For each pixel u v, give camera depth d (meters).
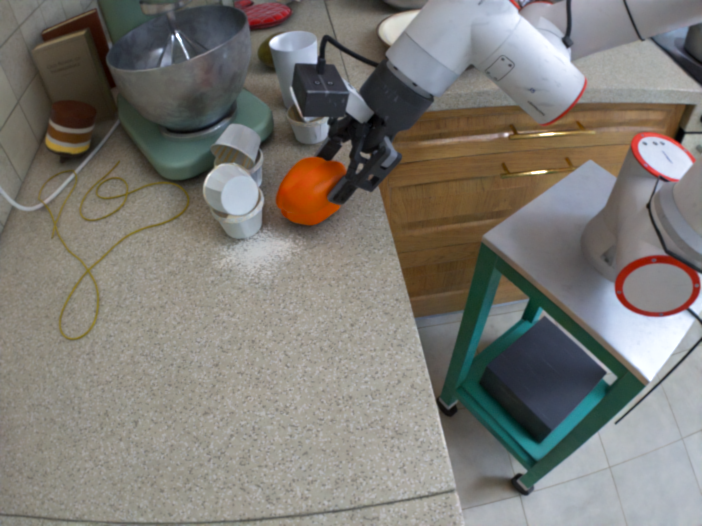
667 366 1.407
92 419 0.467
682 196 0.461
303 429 0.459
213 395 0.484
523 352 1.141
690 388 1.345
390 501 0.412
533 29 0.450
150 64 0.699
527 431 1.113
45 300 0.569
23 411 0.469
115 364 0.509
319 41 0.951
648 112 0.937
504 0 0.422
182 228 0.634
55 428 0.458
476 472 1.267
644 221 0.516
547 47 0.451
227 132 0.612
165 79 0.559
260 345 0.519
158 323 0.542
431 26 0.453
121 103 0.783
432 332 1.557
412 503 0.409
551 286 0.717
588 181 0.860
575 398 1.054
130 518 0.401
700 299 0.681
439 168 0.997
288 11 1.022
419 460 0.434
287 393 0.483
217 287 0.570
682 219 0.462
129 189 0.692
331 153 0.621
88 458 0.438
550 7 0.504
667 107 0.919
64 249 0.624
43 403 0.477
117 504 0.409
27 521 0.387
